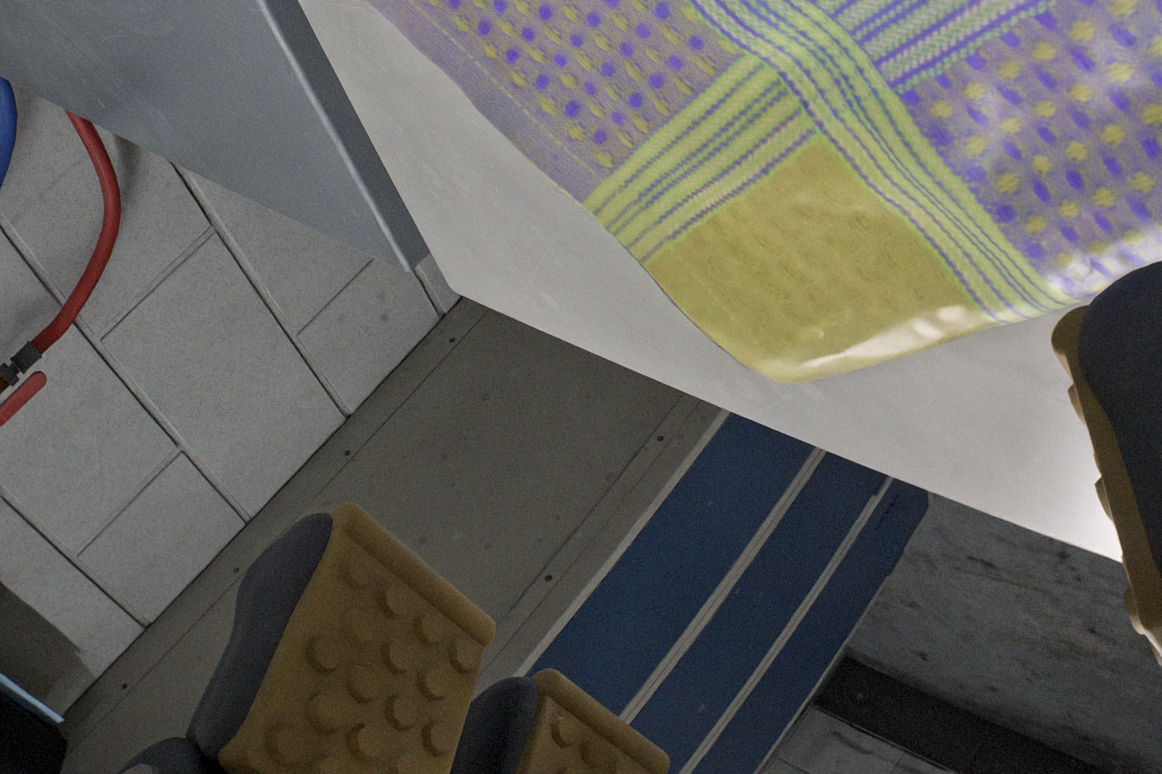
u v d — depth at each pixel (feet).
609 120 0.871
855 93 0.700
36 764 3.596
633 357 1.273
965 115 0.644
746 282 0.872
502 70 0.899
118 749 3.896
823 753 10.024
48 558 3.973
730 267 0.877
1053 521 0.933
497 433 4.666
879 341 0.817
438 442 4.728
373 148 1.477
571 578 3.999
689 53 0.769
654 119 0.834
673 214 0.886
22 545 3.878
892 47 0.654
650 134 0.844
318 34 1.254
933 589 8.520
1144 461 0.175
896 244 0.750
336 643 0.260
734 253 0.865
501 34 0.880
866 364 0.857
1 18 2.243
